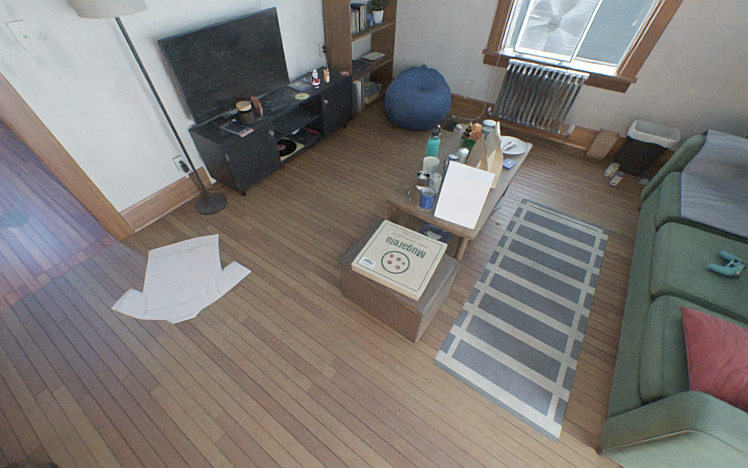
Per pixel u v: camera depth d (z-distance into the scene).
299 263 2.033
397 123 3.138
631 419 1.129
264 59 2.272
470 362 1.585
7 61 1.422
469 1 2.743
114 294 1.881
